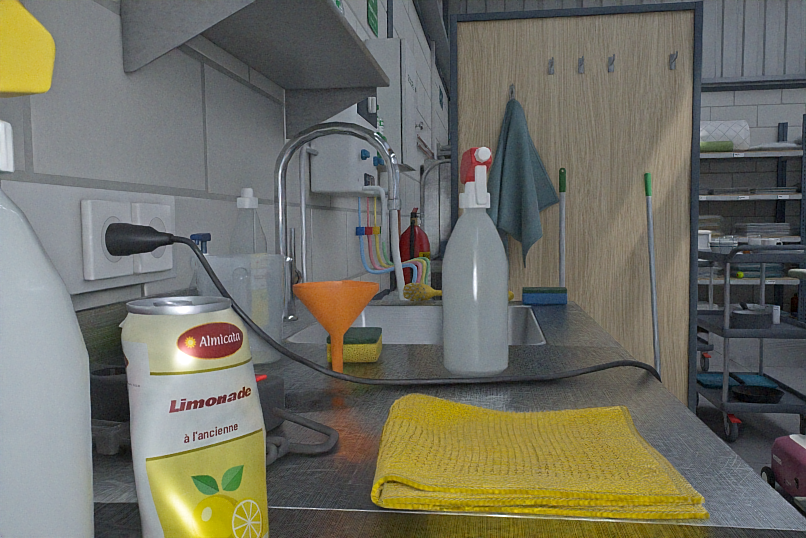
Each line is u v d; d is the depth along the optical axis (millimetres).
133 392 319
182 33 900
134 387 319
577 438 538
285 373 833
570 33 2924
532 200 2853
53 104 773
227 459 337
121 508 439
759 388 3708
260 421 358
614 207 2946
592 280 2976
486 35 2965
